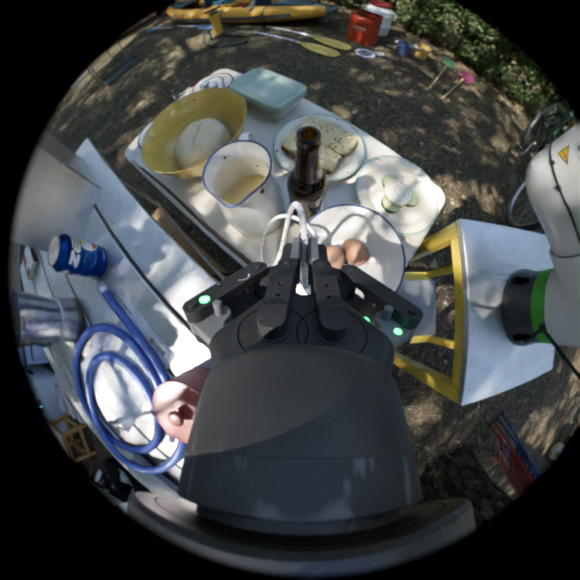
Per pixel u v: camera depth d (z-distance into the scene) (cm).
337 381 5.1
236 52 136.6
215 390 5.3
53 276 29.5
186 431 21.0
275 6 120.9
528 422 100.8
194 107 39.6
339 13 158.2
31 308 15.6
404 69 139.6
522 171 130.6
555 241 17.7
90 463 76.4
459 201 121.1
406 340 11.3
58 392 84.0
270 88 42.2
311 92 128.9
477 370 30.5
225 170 32.8
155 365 27.5
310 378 5.1
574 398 102.5
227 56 135.9
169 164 40.9
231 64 133.6
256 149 29.6
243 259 41.2
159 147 38.9
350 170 43.5
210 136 37.9
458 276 35.3
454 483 71.5
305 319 10.4
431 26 125.6
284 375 5.1
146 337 29.5
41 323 17.5
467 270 32.8
